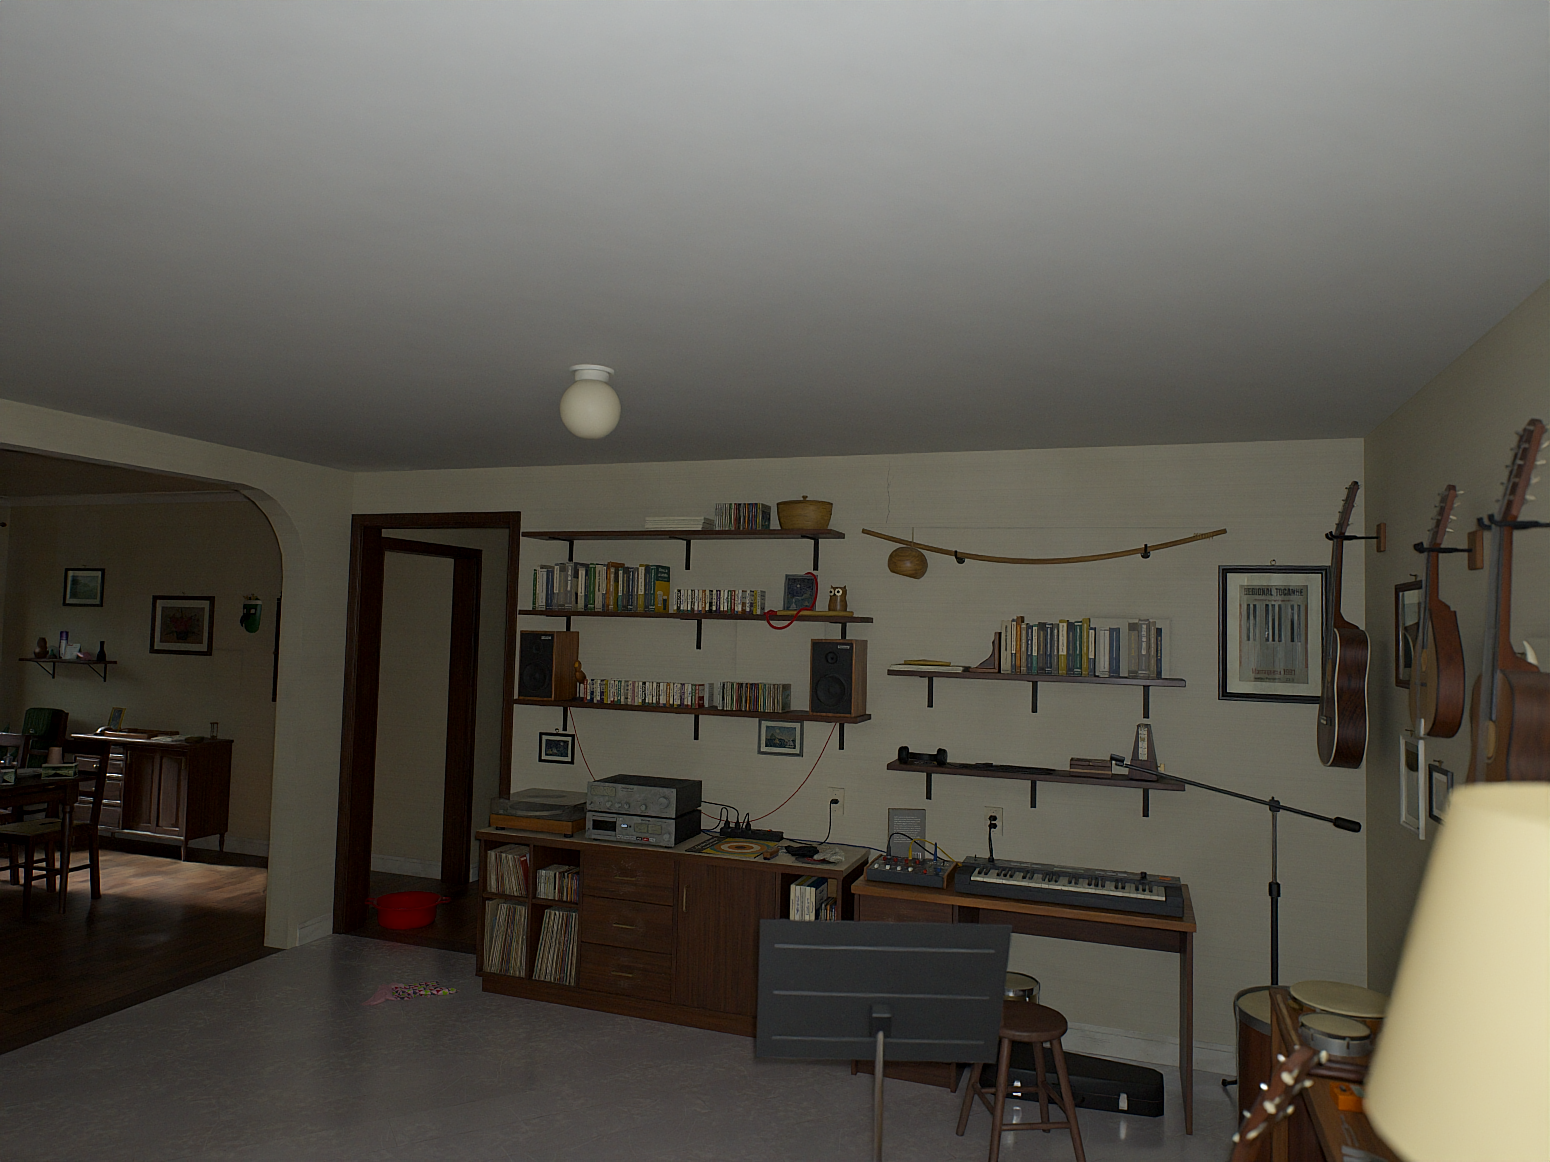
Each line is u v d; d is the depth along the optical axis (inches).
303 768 209.30
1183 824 162.24
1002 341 109.77
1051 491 172.15
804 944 77.16
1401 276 87.28
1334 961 154.07
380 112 63.35
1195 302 95.40
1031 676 162.34
